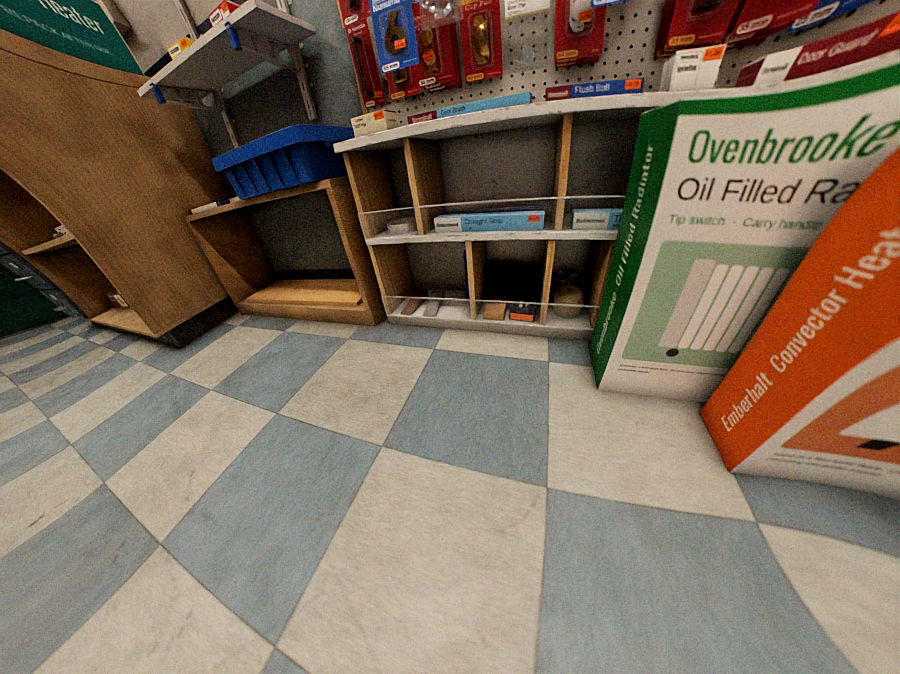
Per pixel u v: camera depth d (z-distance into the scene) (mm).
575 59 428
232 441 506
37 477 457
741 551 256
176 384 698
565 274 706
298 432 512
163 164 737
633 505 329
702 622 217
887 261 181
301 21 500
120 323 942
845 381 205
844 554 238
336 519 366
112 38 587
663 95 324
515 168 623
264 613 270
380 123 486
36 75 499
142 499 402
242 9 414
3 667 253
